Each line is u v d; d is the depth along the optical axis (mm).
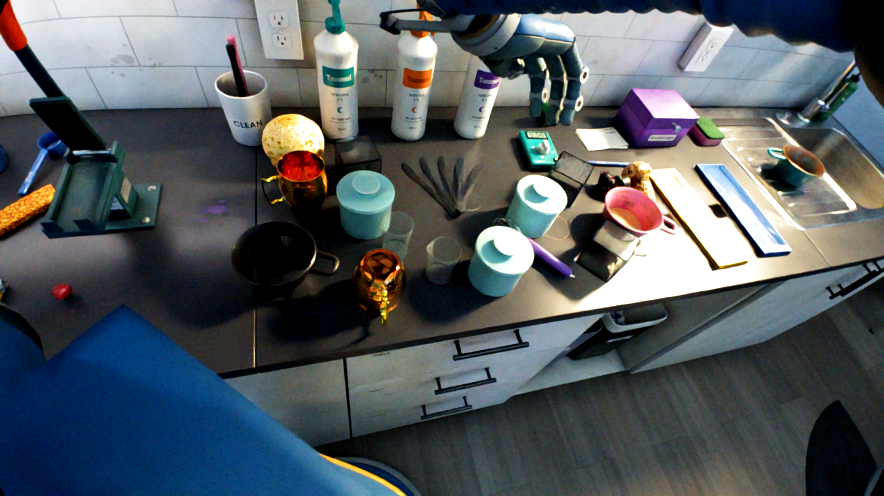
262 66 844
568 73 625
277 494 160
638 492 1435
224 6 735
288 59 845
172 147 806
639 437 1553
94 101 814
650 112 1012
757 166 1140
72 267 627
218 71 830
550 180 810
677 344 1354
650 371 1729
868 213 1102
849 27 182
